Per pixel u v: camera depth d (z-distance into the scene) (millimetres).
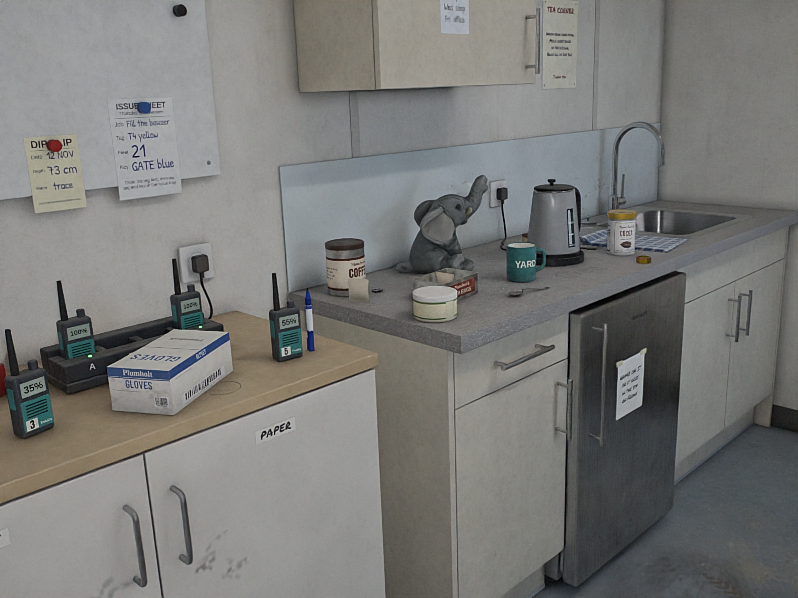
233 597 1435
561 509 2150
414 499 1877
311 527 1546
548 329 1961
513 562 2019
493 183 2584
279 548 1495
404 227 2335
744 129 3102
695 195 3300
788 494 2733
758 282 2918
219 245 1900
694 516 2618
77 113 1585
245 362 1572
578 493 2128
